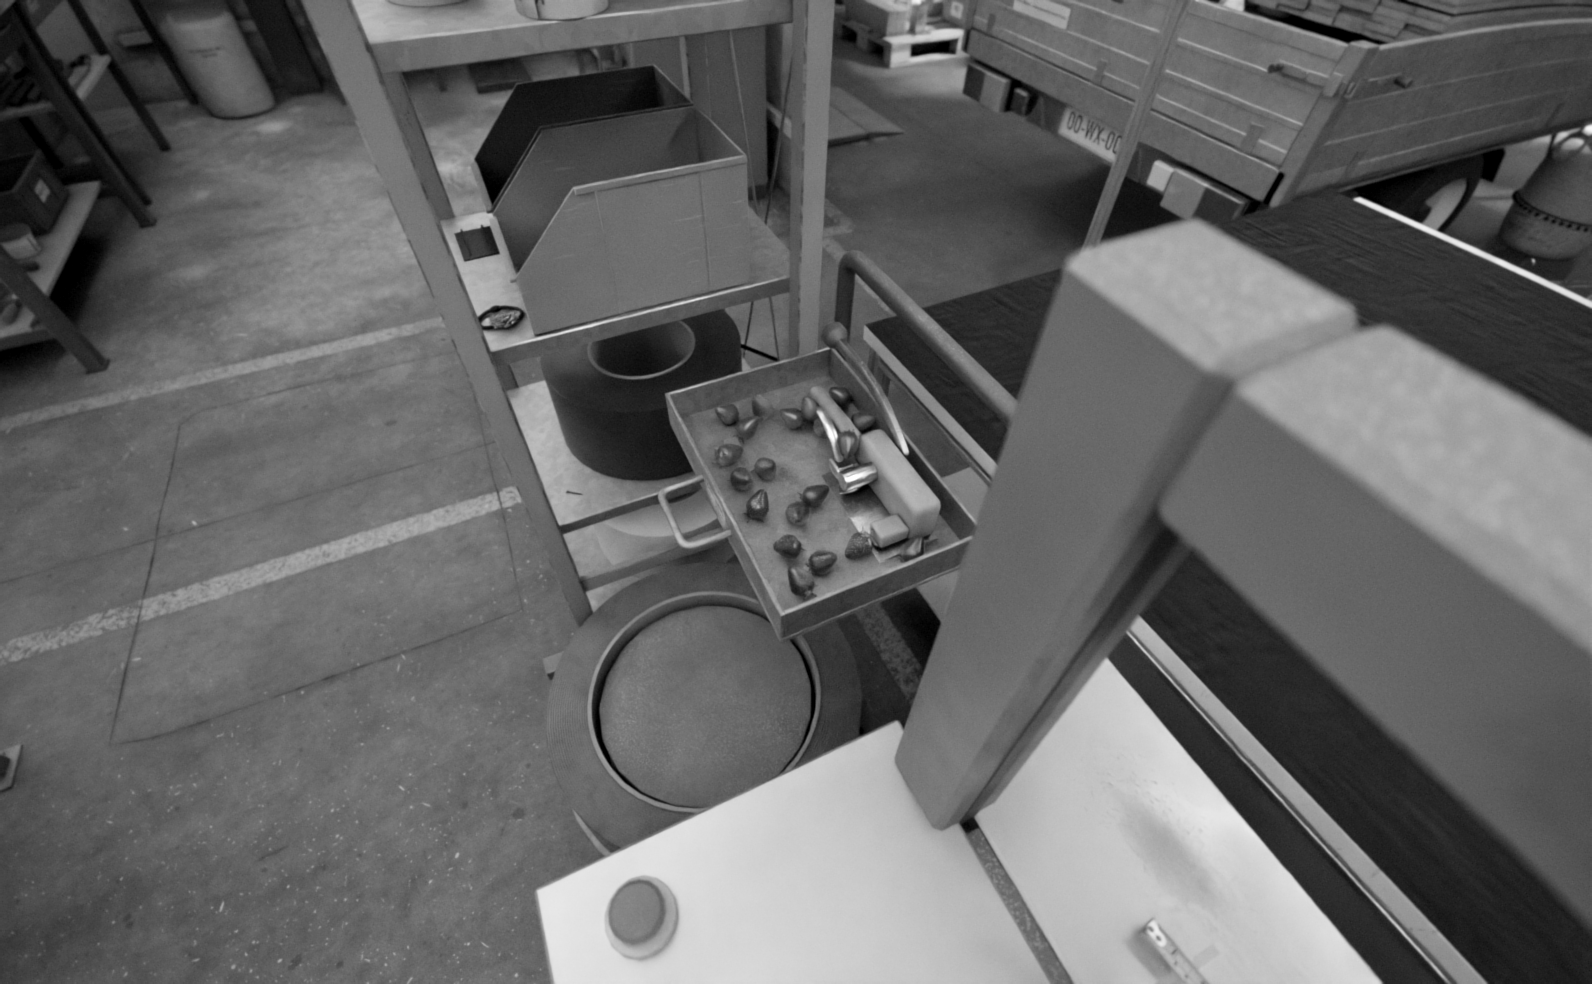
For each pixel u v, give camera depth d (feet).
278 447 6.715
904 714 4.939
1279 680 2.474
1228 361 0.686
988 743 1.456
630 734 3.842
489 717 4.895
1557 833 0.538
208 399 7.189
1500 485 0.562
